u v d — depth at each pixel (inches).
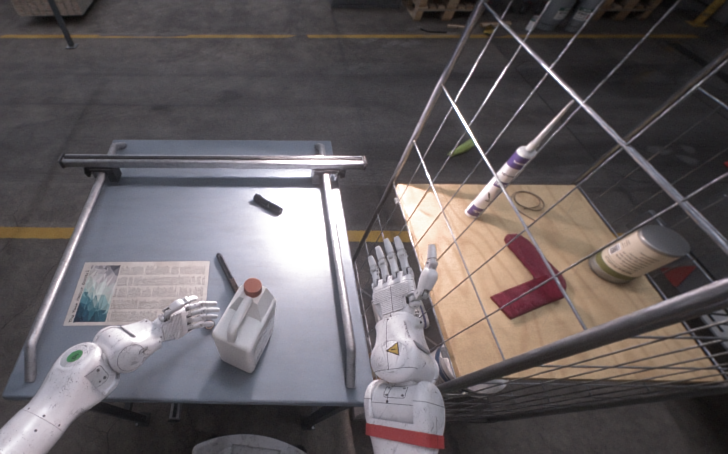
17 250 82.65
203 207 40.88
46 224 87.51
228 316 24.10
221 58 140.10
